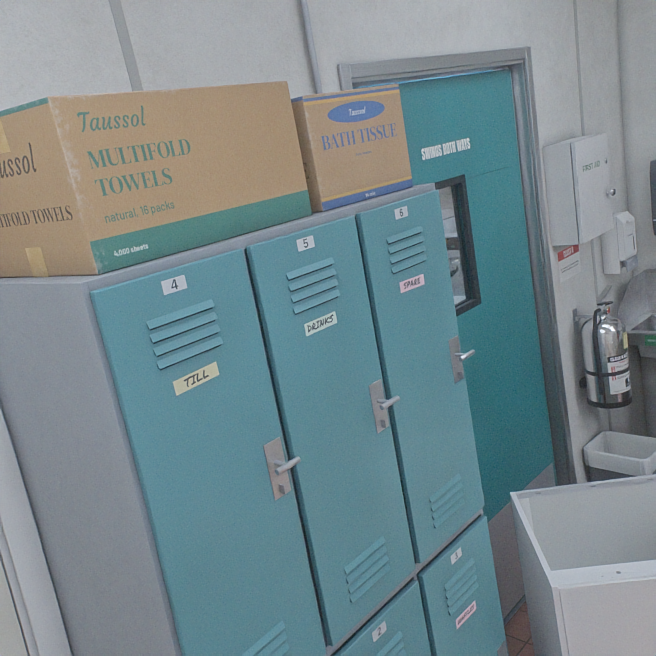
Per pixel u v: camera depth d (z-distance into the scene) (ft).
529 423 9.897
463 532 6.047
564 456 10.425
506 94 9.141
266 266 4.294
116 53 5.090
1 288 4.070
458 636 5.944
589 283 10.827
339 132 5.009
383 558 5.199
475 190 8.720
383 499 5.186
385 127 5.331
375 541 5.134
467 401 5.958
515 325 9.540
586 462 10.783
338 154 5.012
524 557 7.560
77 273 3.781
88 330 3.587
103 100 3.676
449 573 5.830
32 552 4.738
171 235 3.990
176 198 4.011
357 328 4.918
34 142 3.650
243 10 5.889
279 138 4.597
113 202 3.722
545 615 6.869
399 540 5.338
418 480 5.490
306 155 4.892
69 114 3.544
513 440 9.592
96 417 3.808
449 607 5.811
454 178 8.368
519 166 9.456
